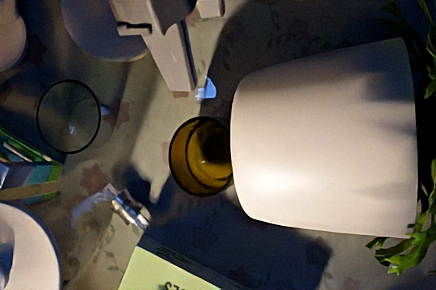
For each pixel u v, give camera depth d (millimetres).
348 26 591
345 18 591
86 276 564
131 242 569
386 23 546
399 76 381
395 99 374
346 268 585
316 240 584
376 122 376
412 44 551
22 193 561
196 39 578
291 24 586
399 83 378
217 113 578
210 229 575
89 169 567
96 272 565
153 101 573
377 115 377
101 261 566
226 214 577
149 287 495
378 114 376
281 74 436
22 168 413
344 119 387
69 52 568
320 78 411
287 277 580
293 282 581
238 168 431
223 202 577
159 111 574
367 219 405
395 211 389
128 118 571
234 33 581
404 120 368
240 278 576
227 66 580
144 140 572
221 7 358
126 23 266
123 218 540
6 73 562
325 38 589
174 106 575
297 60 451
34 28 565
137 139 571
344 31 591
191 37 578
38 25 566
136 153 571
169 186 573
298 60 450
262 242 579
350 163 385
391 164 373
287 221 446
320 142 393
